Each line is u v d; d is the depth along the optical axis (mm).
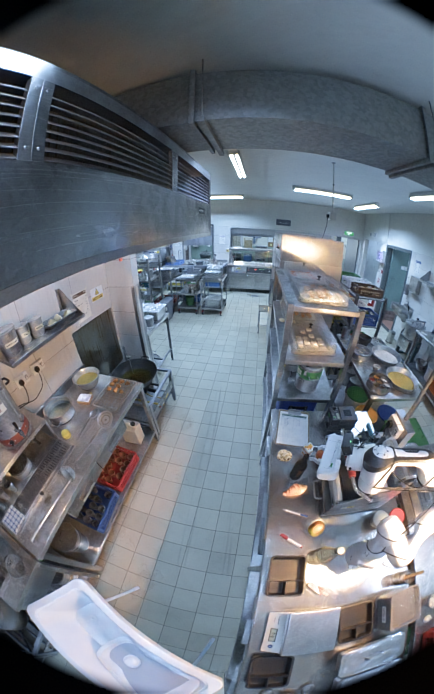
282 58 372
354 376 2423
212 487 1670
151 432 2013
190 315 5178
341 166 1803
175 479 1730
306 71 434
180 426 2333
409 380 1608
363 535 600
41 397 1312
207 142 856
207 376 3165
